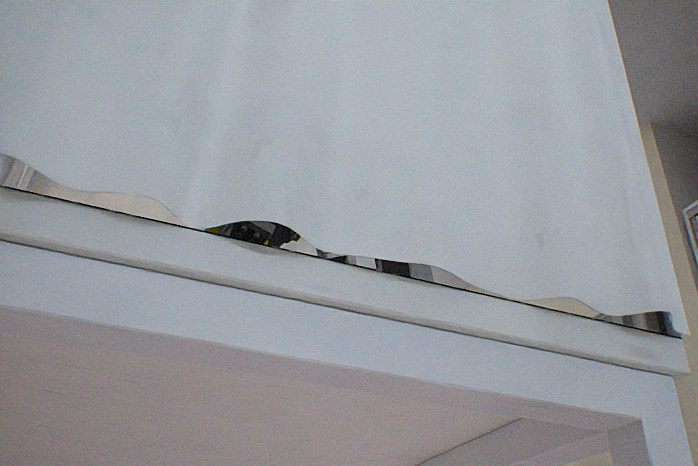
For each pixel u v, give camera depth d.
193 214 0.434
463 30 0.644
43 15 0.439
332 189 0.478
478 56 0.635
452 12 0.646
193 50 0.476
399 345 0.454
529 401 0.474
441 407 0.644
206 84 0.481
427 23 0.604
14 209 0.393
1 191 0.396
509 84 0.625
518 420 0.663
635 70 2.567
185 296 0.415
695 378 2.270
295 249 1.755
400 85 0.551
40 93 0.401
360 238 0.459
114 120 0.431
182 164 0.434
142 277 0.411
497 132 0.590
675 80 2.602
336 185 0.481
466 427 0.702
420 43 0.586
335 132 0.508
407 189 0.491
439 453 0.813
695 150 2.826
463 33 0.642
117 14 0.477
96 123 0.427
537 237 0.525
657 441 0.493
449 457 0.789
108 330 0.394
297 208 0.437
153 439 0.825
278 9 0.542
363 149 0.504
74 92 0.422
